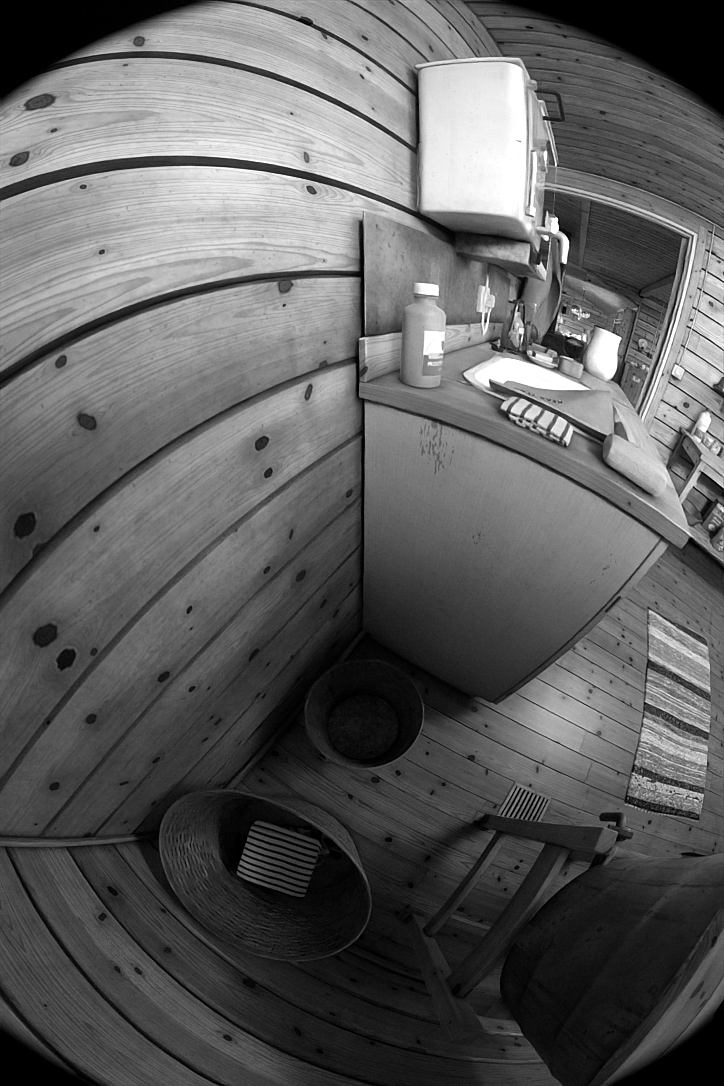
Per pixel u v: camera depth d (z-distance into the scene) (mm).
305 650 743
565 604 444
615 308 3147
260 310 232
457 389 393
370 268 274
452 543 532
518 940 166
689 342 662
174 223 105
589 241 1201
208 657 436
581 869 446
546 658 554
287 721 854
